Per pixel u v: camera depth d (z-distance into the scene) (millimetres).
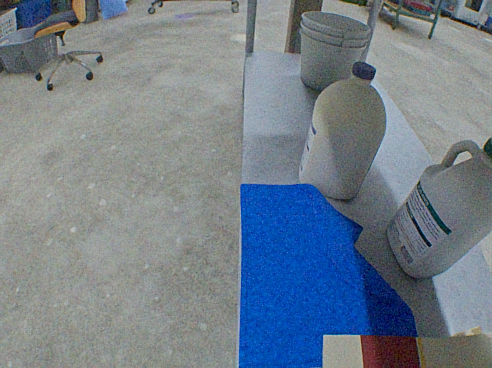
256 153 730
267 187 643
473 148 376
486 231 367
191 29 2284
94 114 1296
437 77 1942
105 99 1399
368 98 477
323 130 520
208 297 710
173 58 1792
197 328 649
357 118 482
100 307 662
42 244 775
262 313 441
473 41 3549
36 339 568
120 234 831
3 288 649
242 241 540
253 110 875
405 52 2300
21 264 715
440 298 452
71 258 755
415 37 2838
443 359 311
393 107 959
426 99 1611
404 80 1790
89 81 1559
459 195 360
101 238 815
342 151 530
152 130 1209
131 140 1156
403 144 797
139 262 769
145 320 652
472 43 3391
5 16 1733
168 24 2411
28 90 1509
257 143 759
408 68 1985
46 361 533
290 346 401
